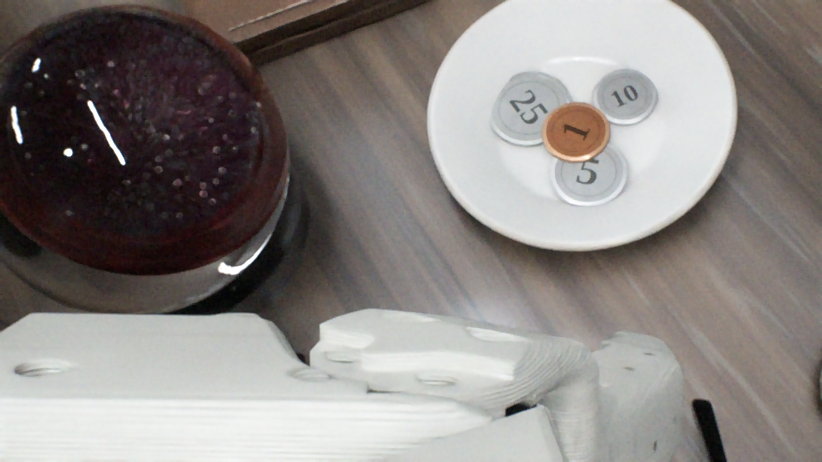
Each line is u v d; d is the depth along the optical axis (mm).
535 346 79
